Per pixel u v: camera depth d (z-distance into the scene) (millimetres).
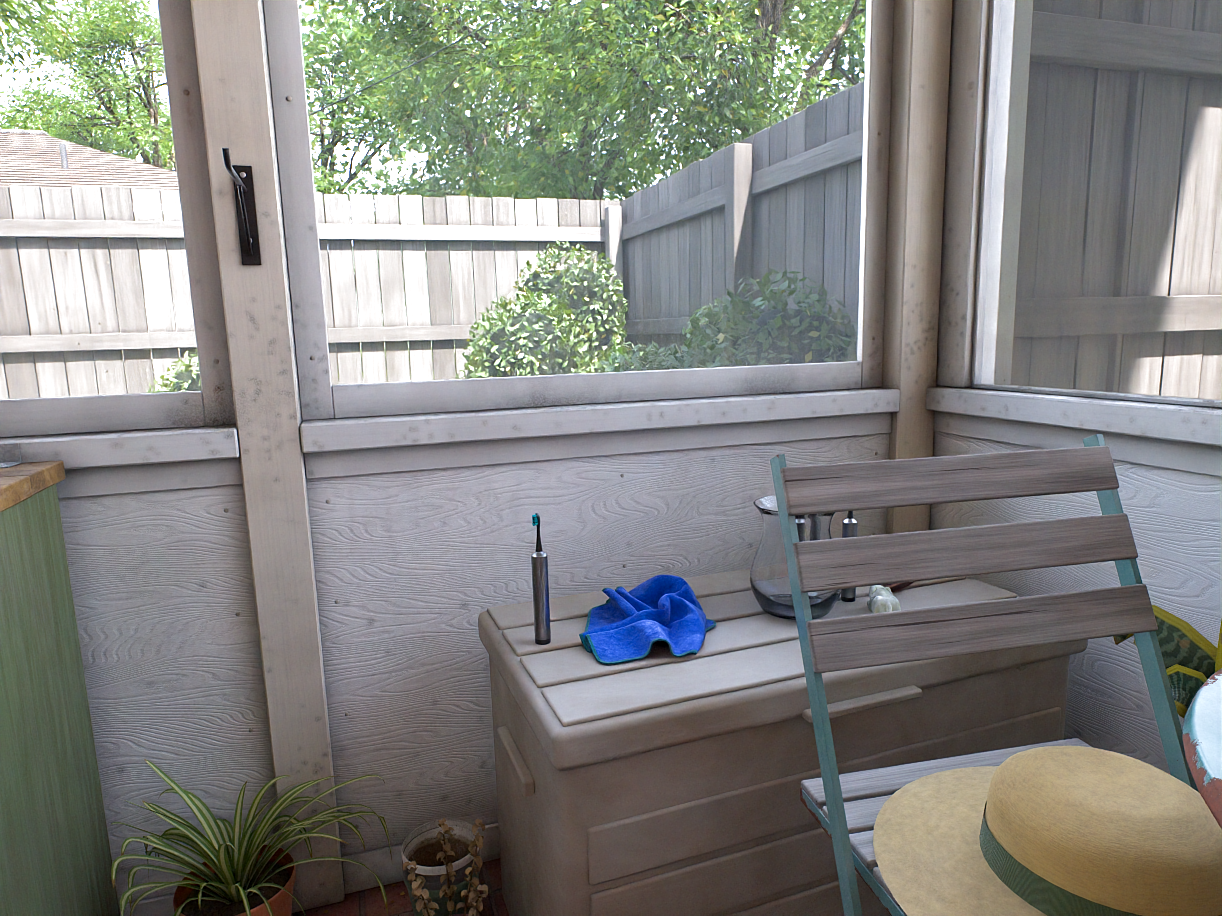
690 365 1503
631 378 1427
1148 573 1187
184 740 1256
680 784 968
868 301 1558
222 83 1113
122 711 1221
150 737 1239
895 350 1552
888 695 1033
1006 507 1438
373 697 1341
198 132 1158
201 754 1267
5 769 896
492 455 1334
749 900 1026
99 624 1192
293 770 1292
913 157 1481
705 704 951
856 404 1519
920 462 862
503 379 1355
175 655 1232
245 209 1110
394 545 1313
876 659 796
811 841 1049
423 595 1341
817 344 1583
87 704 1168
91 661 1196
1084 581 1294
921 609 819
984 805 805
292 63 1182
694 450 1459
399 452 1285
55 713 1049
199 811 1196
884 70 1492
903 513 1600
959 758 920
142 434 1147
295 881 1322
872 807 831
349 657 1318
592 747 901
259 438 1199
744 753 995
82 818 1112
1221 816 408
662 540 1467
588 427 1356
